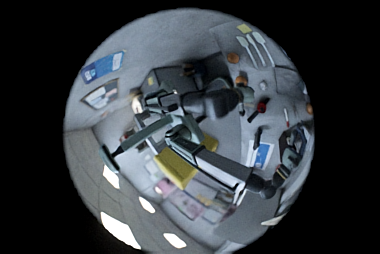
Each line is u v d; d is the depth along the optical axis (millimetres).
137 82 1166
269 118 397
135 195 2189
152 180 3360
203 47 698
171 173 1445
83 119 700
